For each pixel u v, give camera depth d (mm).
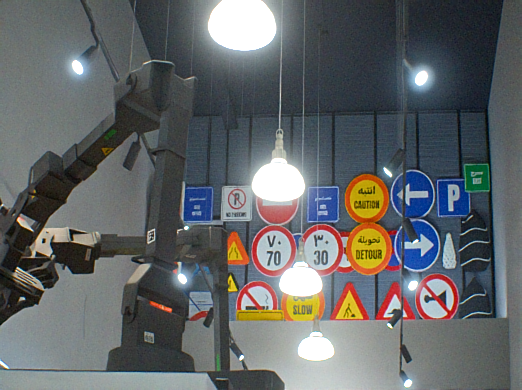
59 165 1736
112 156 12325
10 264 1795
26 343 9247
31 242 1818
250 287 14787
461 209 14779
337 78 14682
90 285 11326
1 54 8725
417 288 14507
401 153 7224
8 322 8808
